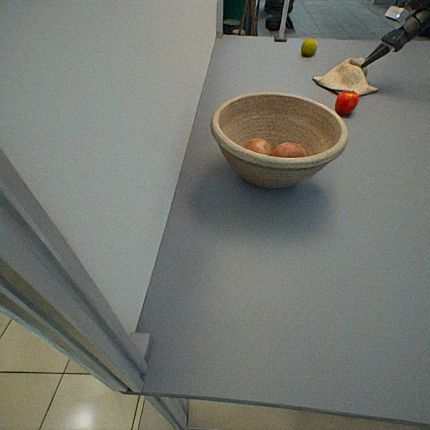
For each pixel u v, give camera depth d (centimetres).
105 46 24.0
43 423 91.9
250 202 56.5
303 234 51.1
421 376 35.9
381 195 59.3
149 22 35.2
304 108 60.5
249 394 33.6
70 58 19.2
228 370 35.2
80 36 20.3
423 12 82.8
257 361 36.0
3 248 11.0
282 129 64.3
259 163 45.0
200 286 42.9
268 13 495.3
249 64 111.4
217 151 68.9
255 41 131.9
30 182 16.1
